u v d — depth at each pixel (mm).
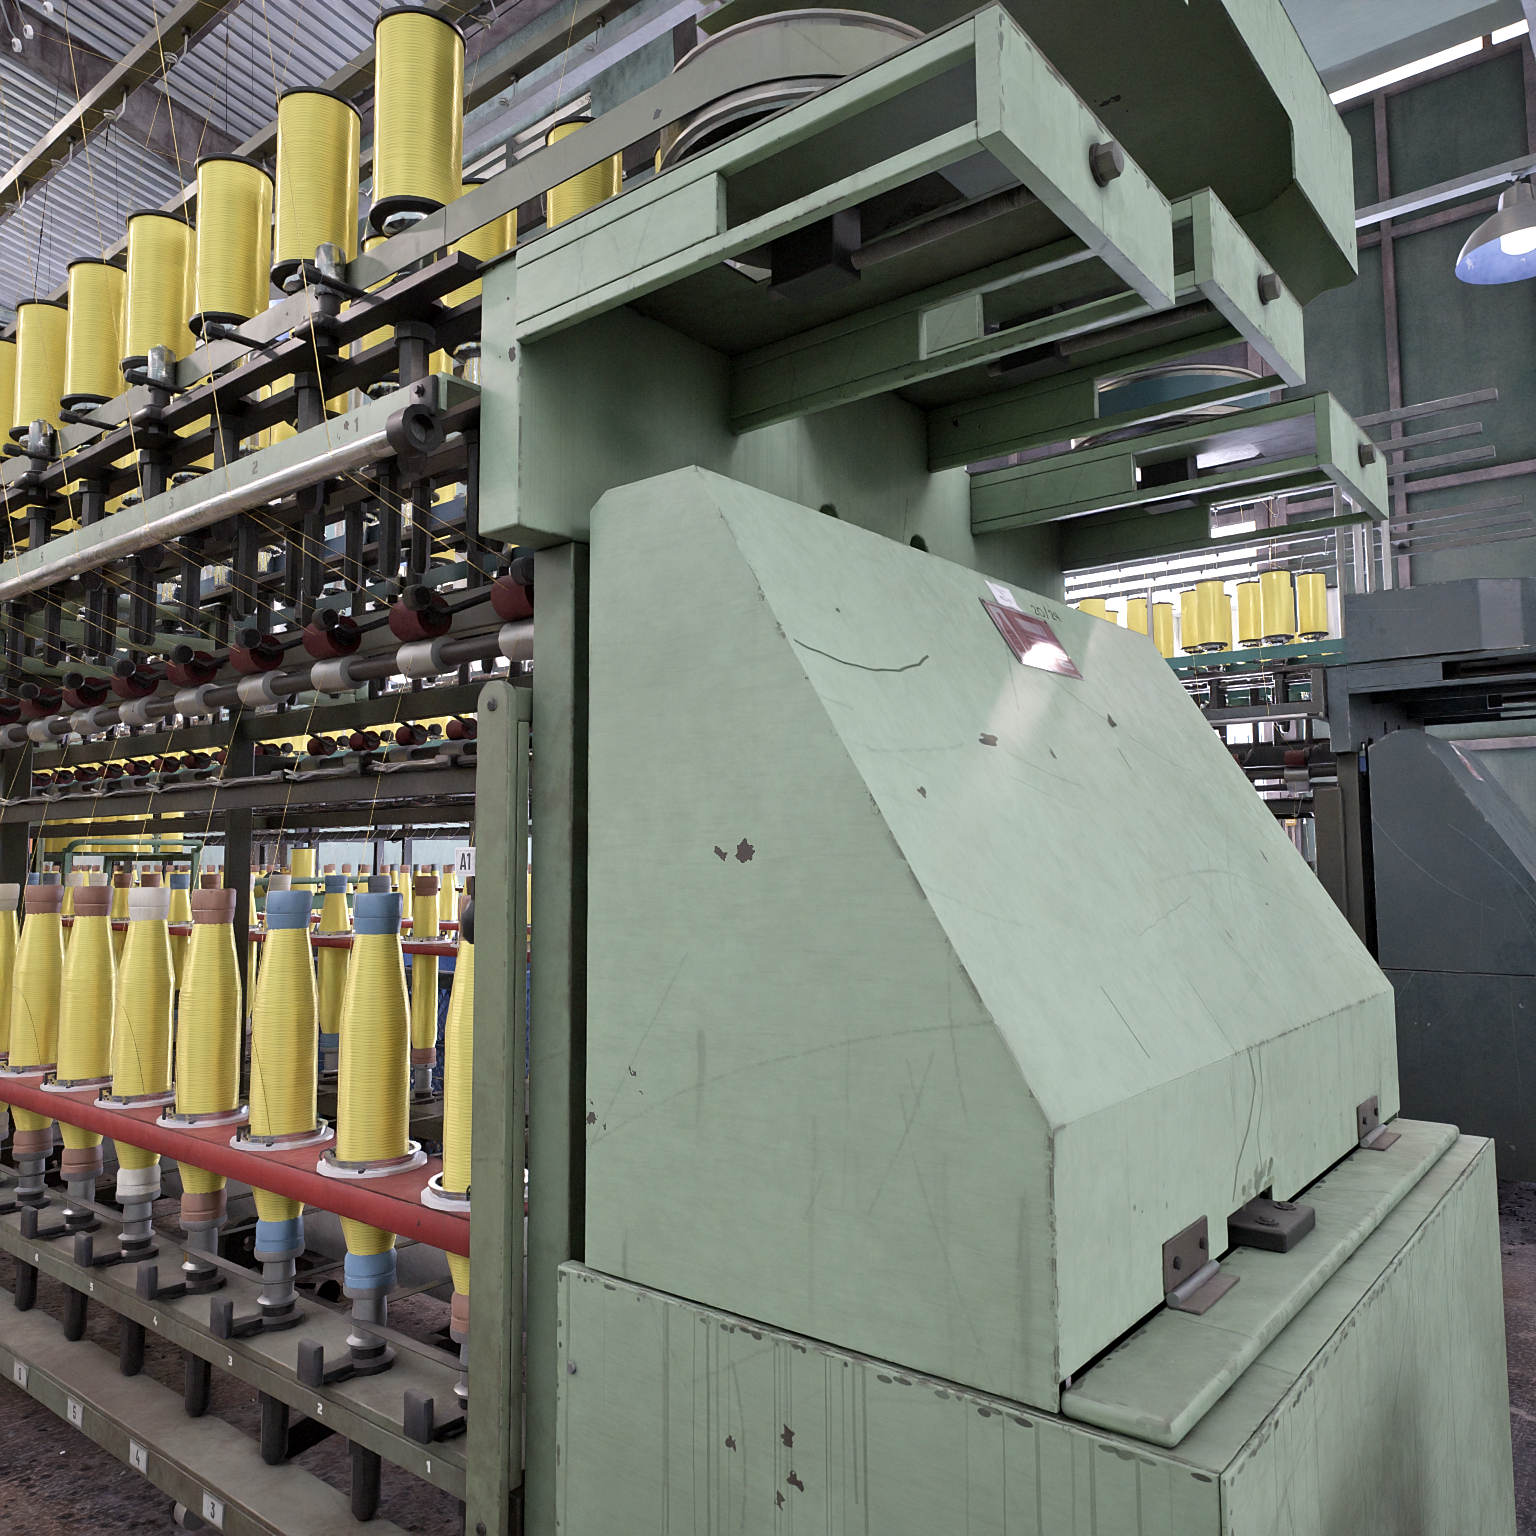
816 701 777
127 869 7401
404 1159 1135
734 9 1177
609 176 1197
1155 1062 797
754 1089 790
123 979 1459
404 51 1029
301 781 1461
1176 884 1040
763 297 1003
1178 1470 597
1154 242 837
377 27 1050
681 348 1069
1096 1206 693
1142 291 842
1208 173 1466
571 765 938
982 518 1466
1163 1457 603
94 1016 1564
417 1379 1108
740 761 815
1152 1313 1488
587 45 1473
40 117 12611
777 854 790
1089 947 834
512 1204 928
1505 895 2777
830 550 946
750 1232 785
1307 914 1274
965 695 960
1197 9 1181
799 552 899
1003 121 658
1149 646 1513
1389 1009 1316
